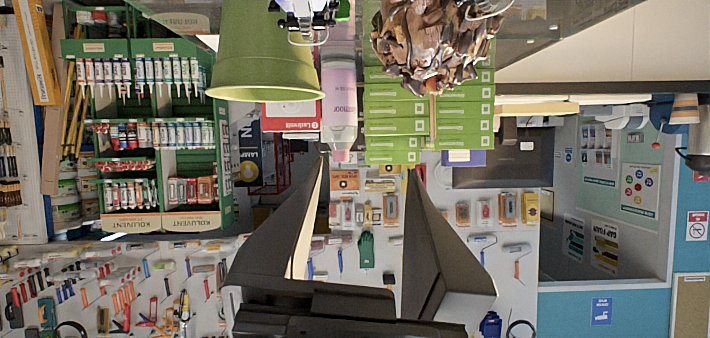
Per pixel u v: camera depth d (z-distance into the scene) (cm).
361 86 94.2
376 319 11.1
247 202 729.3
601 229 396.5
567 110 131.1
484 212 293.9
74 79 344.0
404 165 285.9
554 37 56.6
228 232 734.0
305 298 11.8
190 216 288.7
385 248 303.1
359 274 304.5
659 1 128.0
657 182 321.0
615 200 374.7
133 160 271.5
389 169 289.5
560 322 315.8
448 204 301.4
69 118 343.2
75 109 305.2
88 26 275.8
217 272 298.2
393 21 32.9
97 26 285.7
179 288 299.8
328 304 11.2
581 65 129.2
